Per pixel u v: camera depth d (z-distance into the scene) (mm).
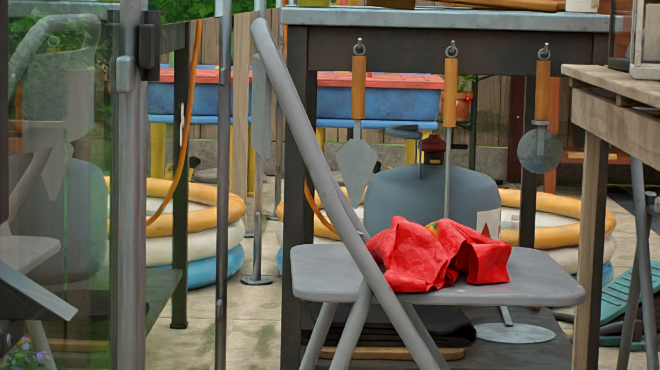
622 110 1924
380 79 5074
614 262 4681
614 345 3534
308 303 2911
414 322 2216
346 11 2558
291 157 2604
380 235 1959
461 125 6378
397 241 1873
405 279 1822
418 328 2218
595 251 2619
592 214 2352
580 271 2371
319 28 2584
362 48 2588
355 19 2559
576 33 2580
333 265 2009
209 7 12086
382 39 2585
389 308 1814
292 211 2617
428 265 1866
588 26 2556
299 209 2616
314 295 1838
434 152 3268
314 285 1867
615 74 2115
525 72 2589
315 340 2189
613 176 6690
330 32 2585
